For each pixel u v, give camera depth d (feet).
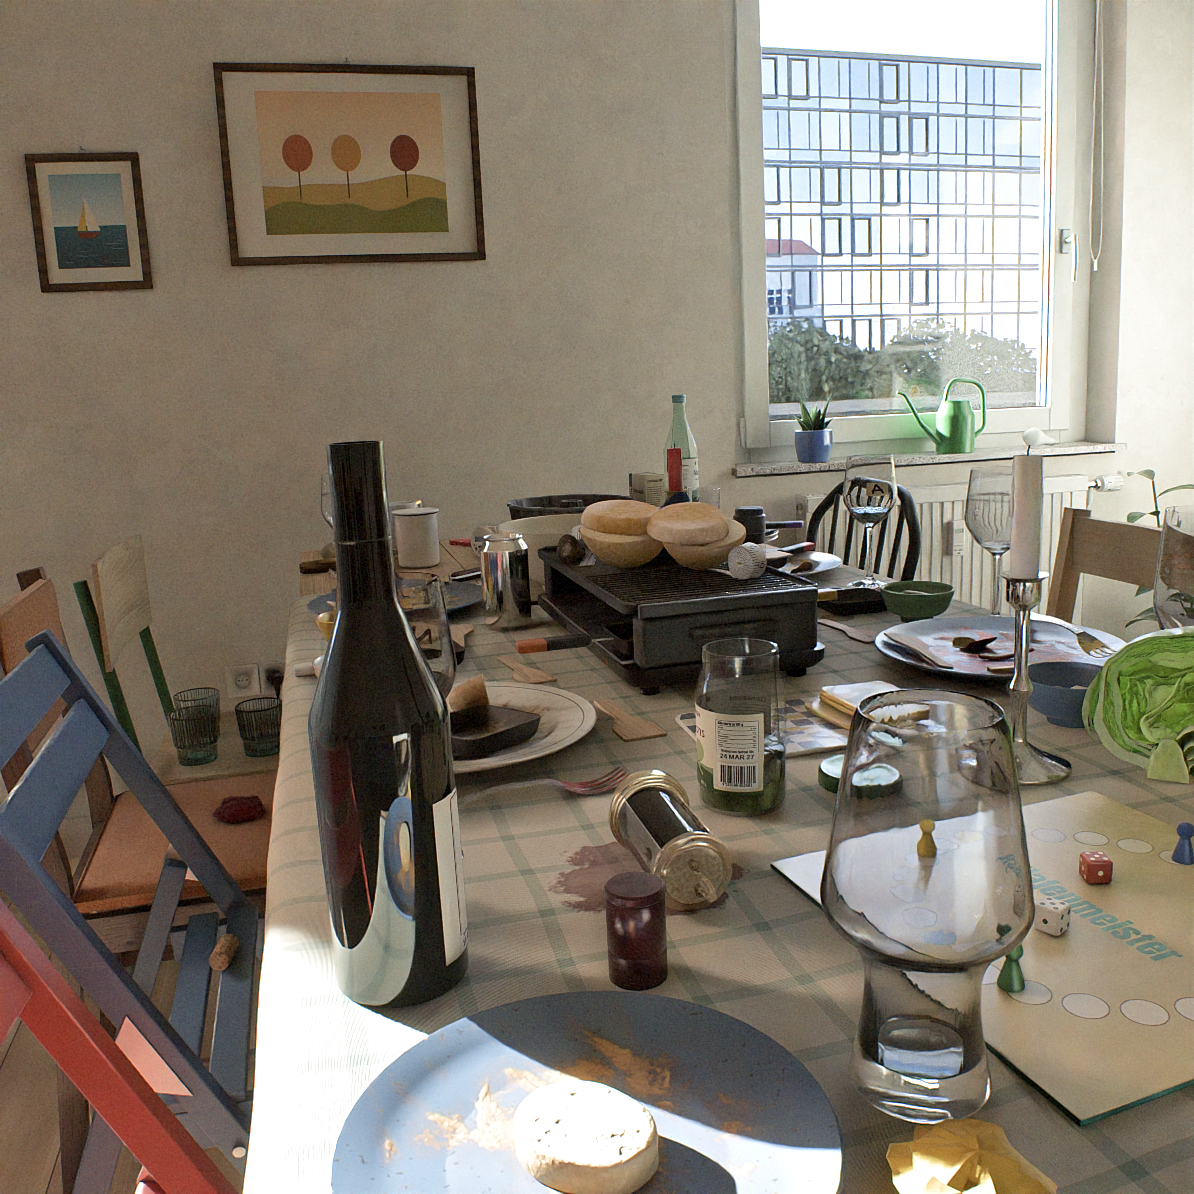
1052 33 9.800
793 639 3.627
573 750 3.069
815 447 9.359
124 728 5.701
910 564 6.556
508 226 8.370
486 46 8.079
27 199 7.423
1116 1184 1.315
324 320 8.125
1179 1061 1.527
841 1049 1.634
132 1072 2.355
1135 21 9.542
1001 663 3.655
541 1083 1.548
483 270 8.380
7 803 2.913
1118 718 2.635
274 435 8.177
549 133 8.325
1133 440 10.343
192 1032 3.419
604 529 4.228
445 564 6.571
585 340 8.700
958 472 9.866
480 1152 1.408
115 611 6.004
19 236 7.452
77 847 8.282
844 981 1.822
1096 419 10.509
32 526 7.820
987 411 10.248
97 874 4.498
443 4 7.940
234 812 4.924
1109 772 2.692
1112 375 10.230
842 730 3.079
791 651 3.641
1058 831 2.335
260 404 8.108
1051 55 9.837
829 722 3.157
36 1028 2.251
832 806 2.576
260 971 6.501
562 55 8.243
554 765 2.953
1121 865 2.156
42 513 7.824
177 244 7.747
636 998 1.702
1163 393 10.344
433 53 7.986
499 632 4.623
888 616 4.574
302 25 7.704
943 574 9.603
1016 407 10.404
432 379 8.425
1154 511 9.783
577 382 8.745
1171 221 10.023
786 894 2.146
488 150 8.224
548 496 7.305
